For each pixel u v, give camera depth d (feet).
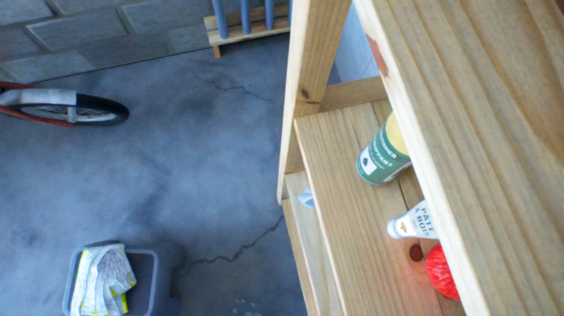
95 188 4.736
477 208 0.536
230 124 5.023
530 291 0.500
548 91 0.597
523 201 0.540
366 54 4.058
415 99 0.592
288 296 4.337
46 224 4.588
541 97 0.594
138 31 4.700
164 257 3.891
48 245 4.508
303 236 2.892
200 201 4.689
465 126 0.577
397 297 1.595
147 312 3.614
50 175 4.788
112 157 4.869
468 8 0.649
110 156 4.873
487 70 0.609
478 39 0.628
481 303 0.500
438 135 0.572
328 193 1.739
